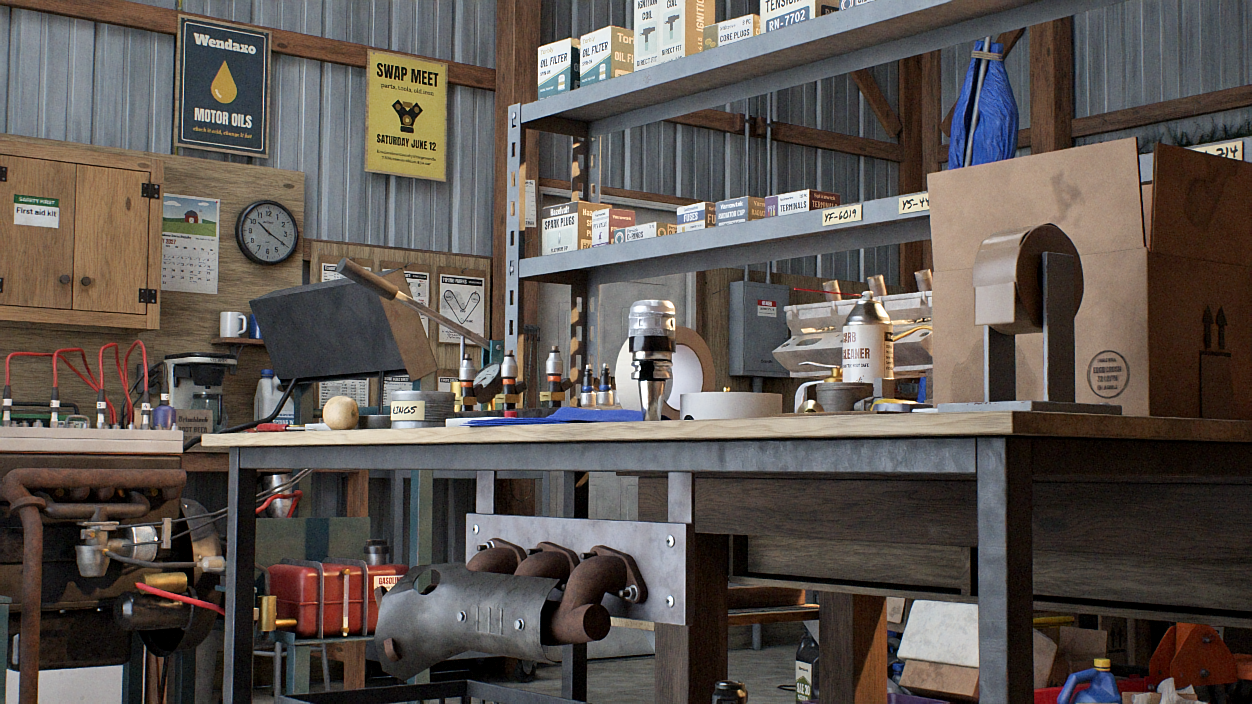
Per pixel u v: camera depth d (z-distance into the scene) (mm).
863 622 2967
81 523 3559
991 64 5435
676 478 1821
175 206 6130
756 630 7725
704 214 2460
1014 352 1430
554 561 1922
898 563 2519
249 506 2419
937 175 1634
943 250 1633
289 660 3721
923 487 2280
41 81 5903
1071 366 1378
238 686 2394
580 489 2789
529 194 6966
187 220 6156
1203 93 7407
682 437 1573
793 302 8050
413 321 3932
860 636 2960
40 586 3467
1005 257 1370
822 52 2399
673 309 1810
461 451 1938
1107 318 1481
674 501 1822
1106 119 7807
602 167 7440
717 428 1533
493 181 7076
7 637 3320
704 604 2739
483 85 7020
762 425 1485
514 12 6971
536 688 6308
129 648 3719
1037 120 7952
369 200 6699
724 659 2760
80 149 5922
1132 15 7767
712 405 1777
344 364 4129
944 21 2229
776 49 2277
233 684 2390
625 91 2543
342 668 6470
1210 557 1927
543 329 7137
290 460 2283
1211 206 1510
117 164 5724
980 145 5449
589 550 1920
